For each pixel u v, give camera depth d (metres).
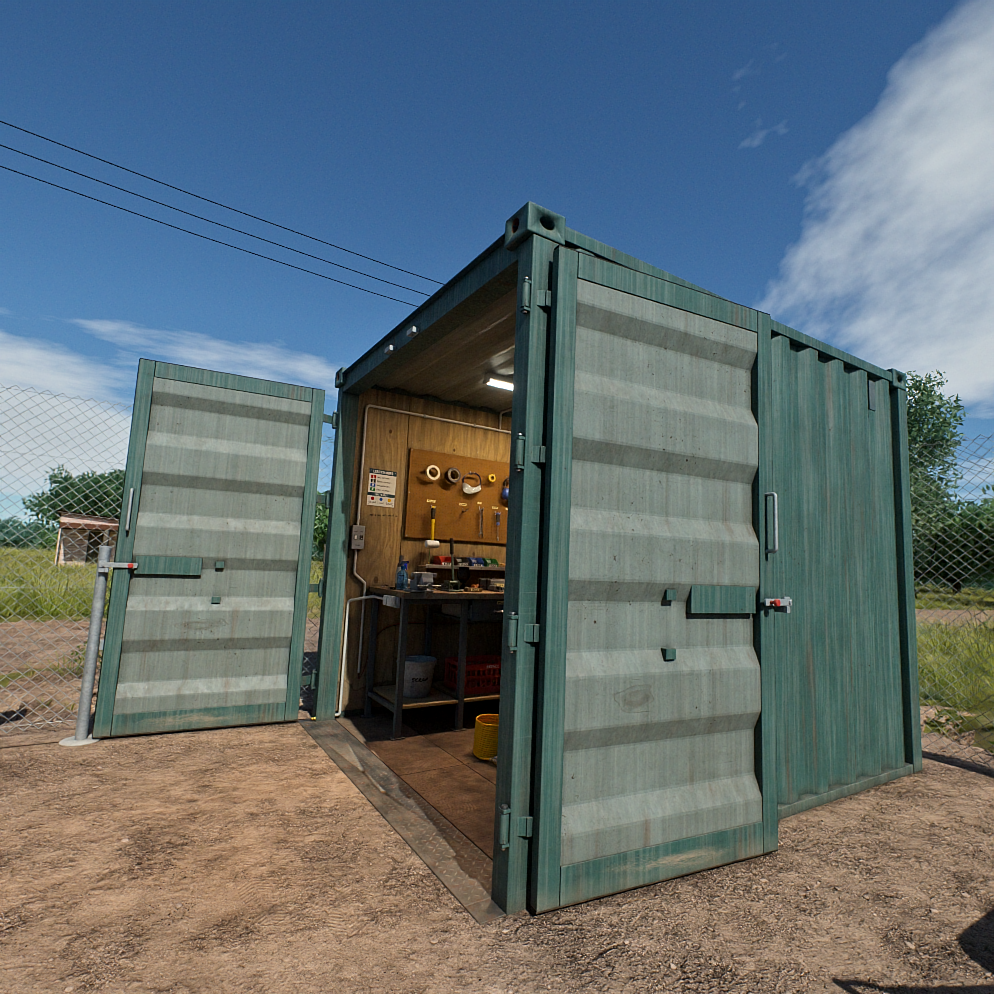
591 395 2.055
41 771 2.779
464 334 3.188
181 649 3.483
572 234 2.182
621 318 2.158
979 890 2.082
